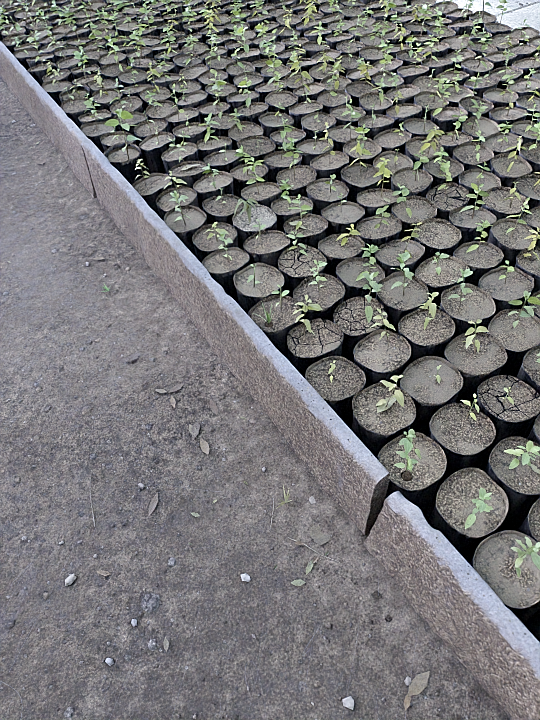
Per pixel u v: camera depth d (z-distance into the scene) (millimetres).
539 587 883
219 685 986
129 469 1294
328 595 1078
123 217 1817
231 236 1555
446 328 1265
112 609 1084
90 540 1182
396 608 1052
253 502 1219
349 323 1308
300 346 1269
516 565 865
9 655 1040
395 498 961
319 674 989
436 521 1013
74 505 1239
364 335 1277
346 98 1979
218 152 1879
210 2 2969
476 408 1057
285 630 1041
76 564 1148
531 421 1112
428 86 2125
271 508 1207
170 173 1803
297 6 2862
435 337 1245
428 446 1067
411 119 1939
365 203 1642
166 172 1902
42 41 2743
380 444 1111
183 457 1307
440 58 2292
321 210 1609
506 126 1756
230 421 1365
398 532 986
